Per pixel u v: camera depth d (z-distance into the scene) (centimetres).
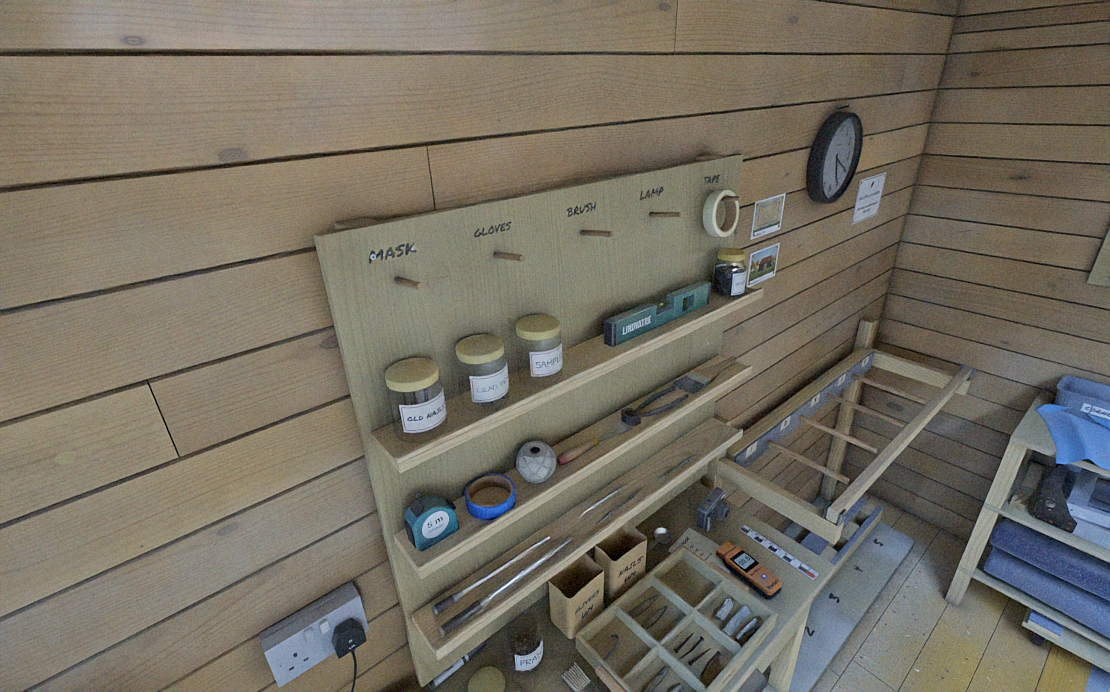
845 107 144.6
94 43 49.8
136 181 54.9
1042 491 171.6
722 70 109.8
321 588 85.3
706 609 117.3
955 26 181.6
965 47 181.2
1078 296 177.7
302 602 83.8
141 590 67.6
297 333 70.3
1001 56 174.9
